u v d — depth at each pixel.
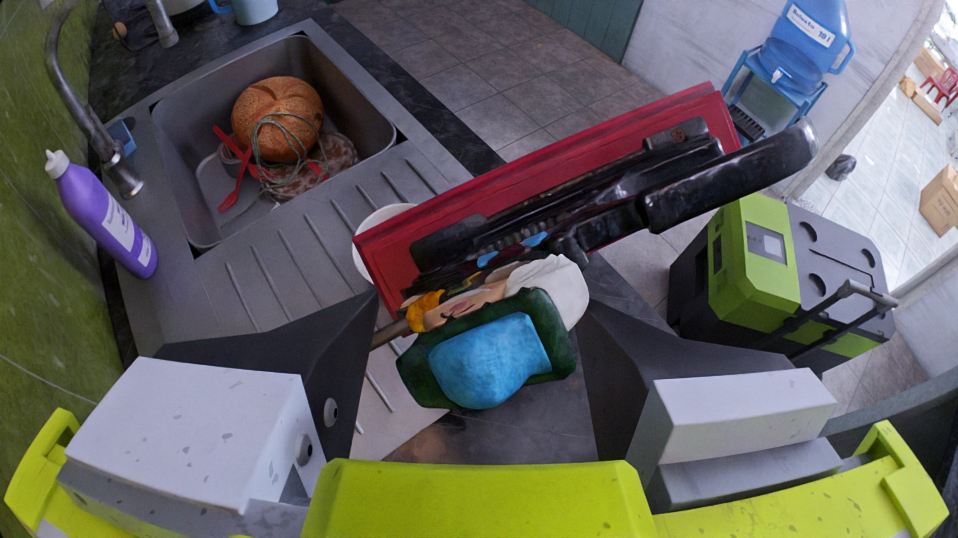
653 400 0.069
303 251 0.518
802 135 0.114
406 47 2.081
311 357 0.076
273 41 0.745
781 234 1.064
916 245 1.817
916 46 0.924
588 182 0.212
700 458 0.065
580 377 0.475
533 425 0.444
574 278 0.089
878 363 1.411
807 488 0.057
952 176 1.711
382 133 0.687
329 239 0.530
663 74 1.992
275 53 0.765
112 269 0.477
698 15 1.633
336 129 0.882
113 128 0.567
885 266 1.691
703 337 1.222
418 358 0.077
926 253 1.802
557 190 0.214
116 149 0.505
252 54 0.730
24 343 0.230
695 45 1.743
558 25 2.327
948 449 0.458
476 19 2.277
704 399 0.065
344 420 0.092
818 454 0.063
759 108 1.659
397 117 0.648
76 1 0.276
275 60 0.776
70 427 0.058
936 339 1.294
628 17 1.917
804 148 0.115
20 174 0.304
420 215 0.229
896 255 1.744
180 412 0.056
